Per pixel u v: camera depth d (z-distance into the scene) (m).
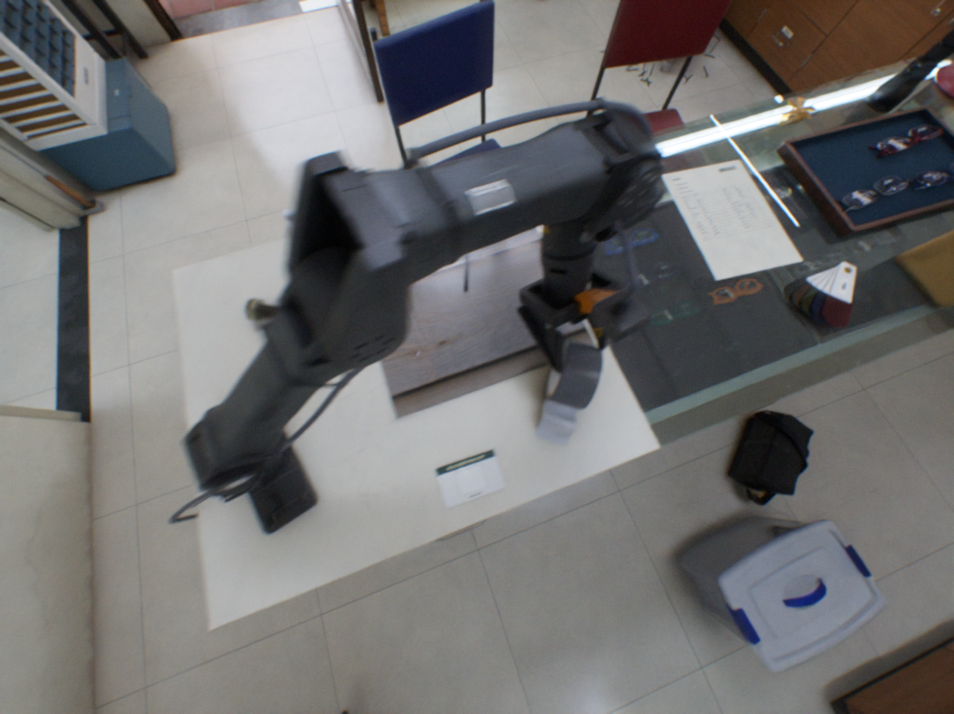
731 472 1.299
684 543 1.242
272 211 1.695
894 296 0.793
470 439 0.486
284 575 0.432
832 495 1.296
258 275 0.567
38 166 1.513
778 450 1.186
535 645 1.144
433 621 1.164
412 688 1.107
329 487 0.465
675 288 0.796
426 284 0.561
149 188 1.736
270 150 1.819
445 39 0.922
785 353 0.747
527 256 0.578
